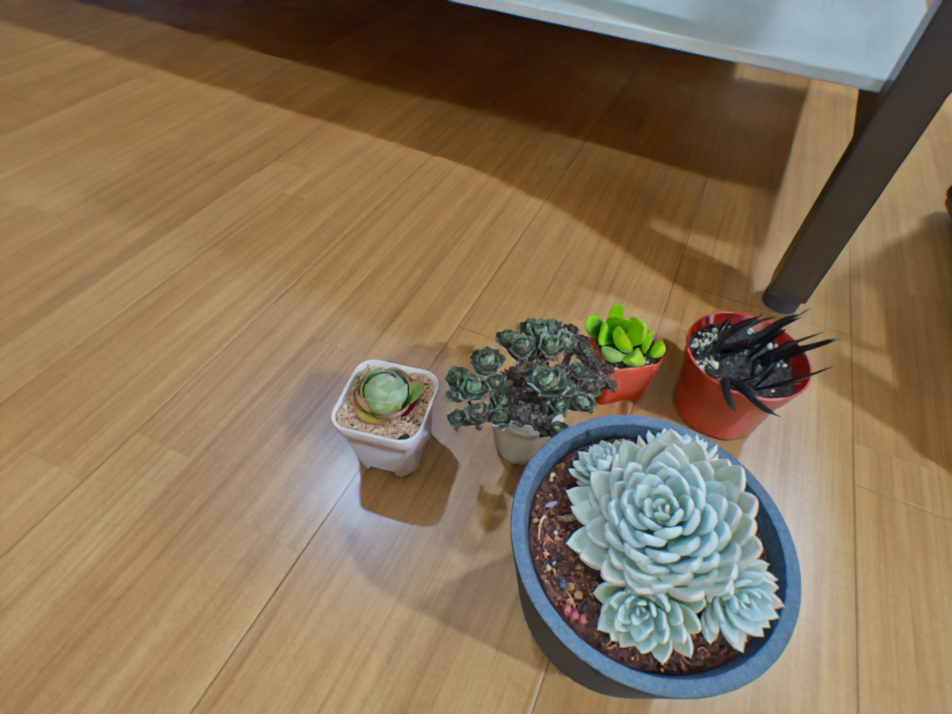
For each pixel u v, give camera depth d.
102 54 0.972
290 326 0.541
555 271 0.617
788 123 0.901
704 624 0.242
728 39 0.486
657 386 0.509
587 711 0.333
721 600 0.244
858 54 0.474
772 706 0.339
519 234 0.661
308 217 0.666
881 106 0.422
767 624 0.247
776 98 0.968
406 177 0.738
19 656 0.340
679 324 0.567
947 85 0.395
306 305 0.562
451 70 0.990
